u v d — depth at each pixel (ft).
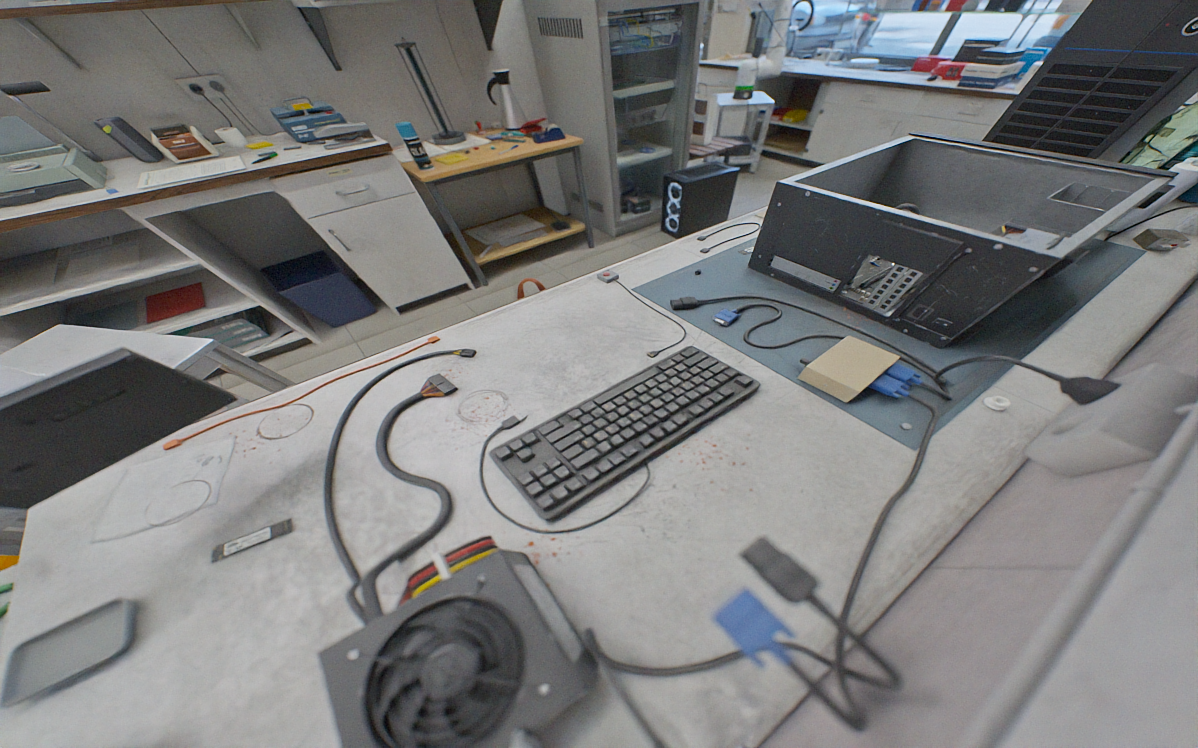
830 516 1.319
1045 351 1.807
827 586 1.172
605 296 2.280
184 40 4.269
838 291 2.042
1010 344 1.841
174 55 4.307
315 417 1.733
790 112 10.152
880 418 1.581
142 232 5.084
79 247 4.847
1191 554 0.571
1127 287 2.111
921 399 1.548
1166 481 0.804
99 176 3.975
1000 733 0.557
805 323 2.017
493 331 2.100
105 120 4.001
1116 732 0.433
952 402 1.620
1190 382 1.074
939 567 1.154
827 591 1.163
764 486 1.405
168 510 1.446
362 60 5.167
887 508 1.292
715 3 10.655
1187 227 2.437
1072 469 1.101
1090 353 1.785
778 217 2.009
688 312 2.128
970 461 1.436
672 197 7.271
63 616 1.212
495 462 1.489
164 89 4.445
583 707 1.004
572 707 1.005
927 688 0.758
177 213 5.053
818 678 1.023
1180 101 2.434
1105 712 0.459
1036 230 1.570
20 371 1.981
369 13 4.881
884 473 1.419
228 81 4.663
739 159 9.955
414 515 1.390
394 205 5.163
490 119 6.571
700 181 6.911
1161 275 2.171
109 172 4.251
